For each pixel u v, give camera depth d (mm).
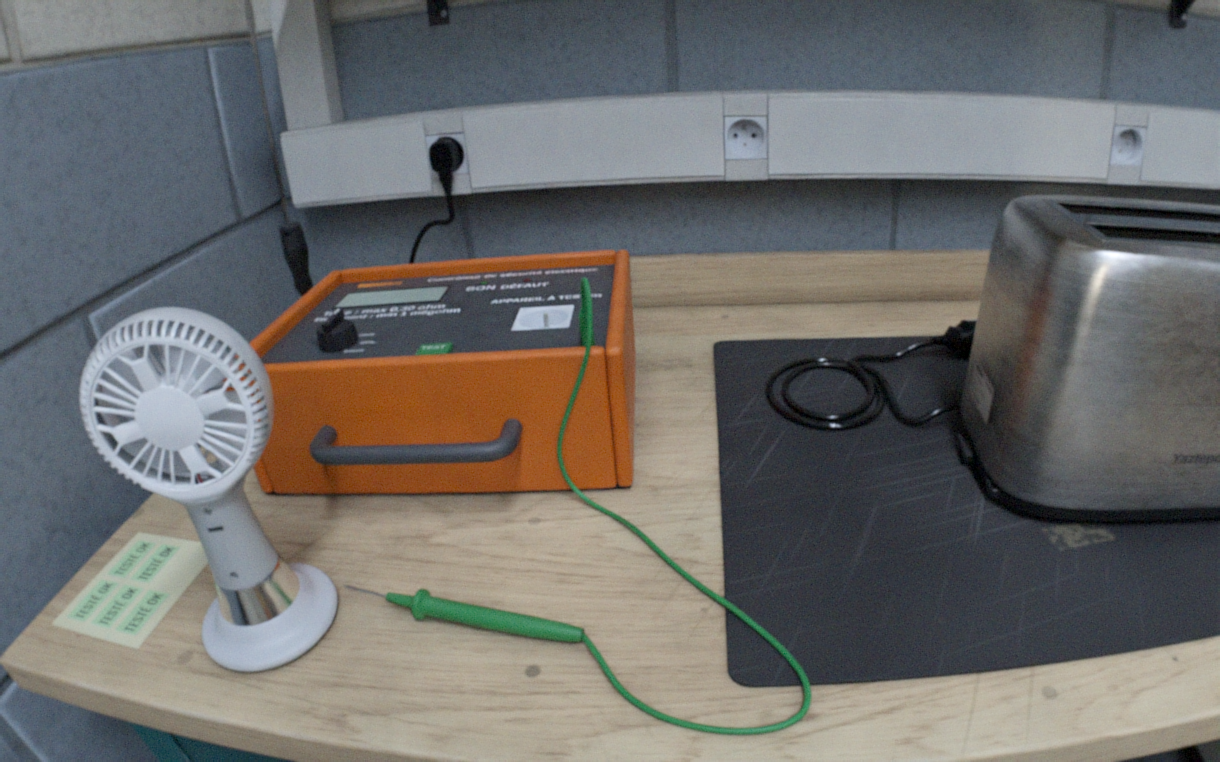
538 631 359
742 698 323
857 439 526
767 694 324
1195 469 372
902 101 654
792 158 687
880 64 690
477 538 447
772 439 535
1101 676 304
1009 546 400
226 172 677
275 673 337
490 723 314
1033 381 390
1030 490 410
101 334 500
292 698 322
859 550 413
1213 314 332
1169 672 296
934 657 331
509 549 436
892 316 747
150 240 561
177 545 434
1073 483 394
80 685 313
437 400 454
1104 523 407
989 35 665
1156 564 365
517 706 324
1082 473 390
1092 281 349
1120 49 656
